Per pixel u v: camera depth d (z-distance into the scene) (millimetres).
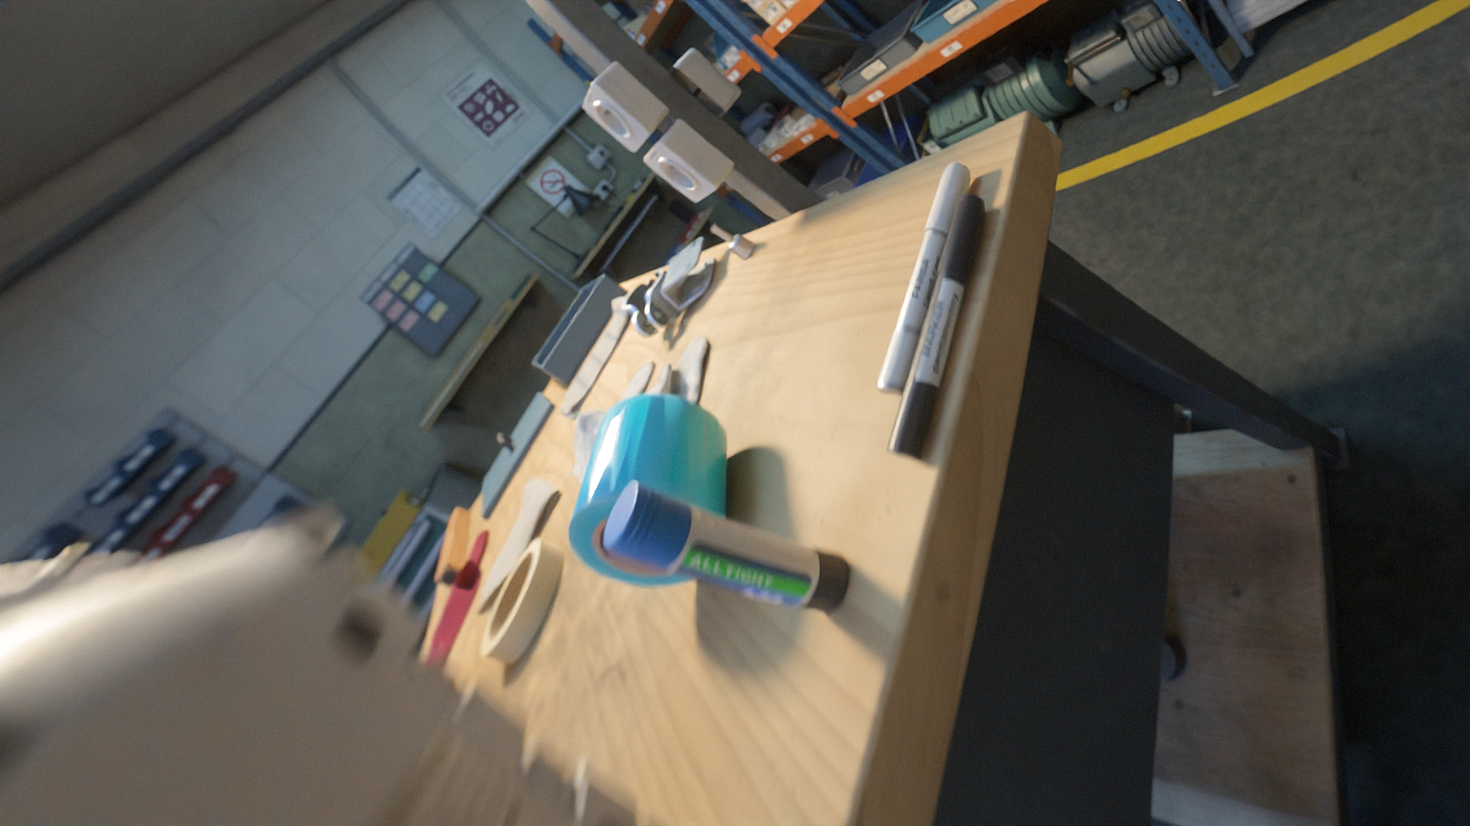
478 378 1340
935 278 247
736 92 504
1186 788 242
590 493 150
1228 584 429
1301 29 1416
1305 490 474
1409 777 205
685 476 181
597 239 2104
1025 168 302
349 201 1219
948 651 112
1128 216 1366
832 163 2729
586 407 492
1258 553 442
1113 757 161
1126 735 176
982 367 203
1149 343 372
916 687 97
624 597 174
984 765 127
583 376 597
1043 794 127
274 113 1061
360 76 1430
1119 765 159
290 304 880
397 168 1446
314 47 1279
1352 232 887
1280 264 952
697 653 125
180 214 667
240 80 973
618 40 435
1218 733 280
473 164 1755
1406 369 627
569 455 403
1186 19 1356
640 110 411
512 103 2037
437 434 1093
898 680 96
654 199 2270
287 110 1111
